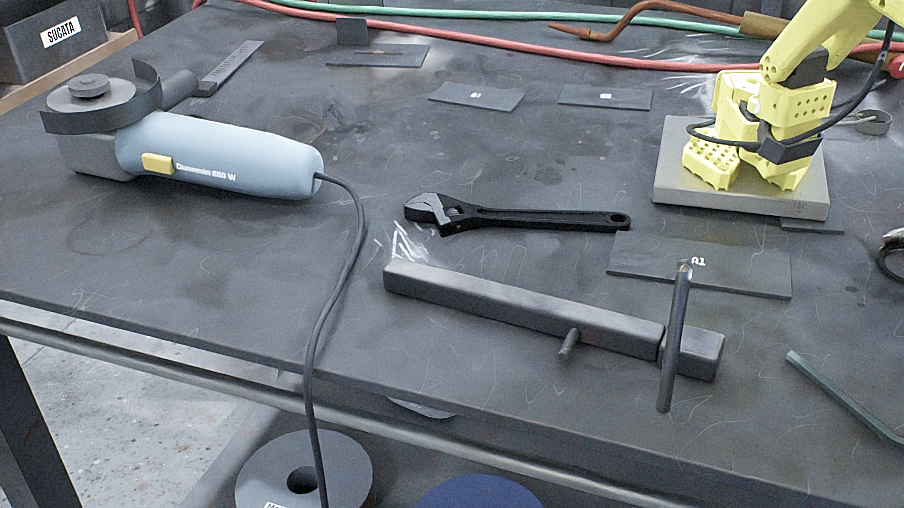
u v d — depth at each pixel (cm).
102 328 198.6
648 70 100.9
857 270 67.5
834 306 63.9
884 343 60.4
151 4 324.6
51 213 78.5
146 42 113.6
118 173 81.2
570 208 76.4
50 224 76.9
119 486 160.1
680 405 56.0
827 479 50.8
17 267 71.5
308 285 68.1
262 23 118.3
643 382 57.9
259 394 70.2
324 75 102.8
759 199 72.9
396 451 134.4
